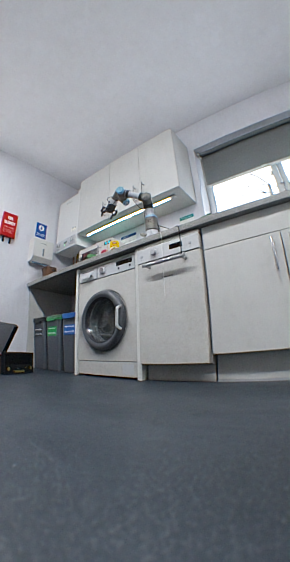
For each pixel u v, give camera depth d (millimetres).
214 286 1275
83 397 910
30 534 159
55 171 3033
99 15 1245
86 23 1299
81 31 1360
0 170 2512
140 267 1604
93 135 2481
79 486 261
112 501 229
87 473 299
